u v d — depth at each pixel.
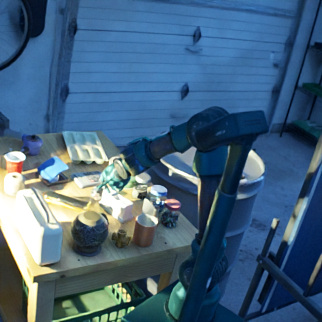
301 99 5.497
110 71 4.006
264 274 3.150
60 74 3.743
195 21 4.178
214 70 4.558
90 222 1.603
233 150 1.102
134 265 1.792
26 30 3.187
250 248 3.394
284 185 4.385
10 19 3.425
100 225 1.614
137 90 4.235
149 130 4.520
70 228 1.776
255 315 2.327
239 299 2.885
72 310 2.232
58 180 2.029
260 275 2.143
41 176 2.031
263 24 4.582
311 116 5.578
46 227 1.496
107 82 4.046
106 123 4.241
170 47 4.185
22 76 3.697
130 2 3.781
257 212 3.862
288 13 4.634
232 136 1.042
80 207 1.840
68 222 1.806
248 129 1.054
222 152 1.322
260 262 2.111
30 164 2.135
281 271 2.040
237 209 2.429
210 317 1.532
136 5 3.821
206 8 4.167
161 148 1.413
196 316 1.323
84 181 2.057
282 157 4.953
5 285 2.293
